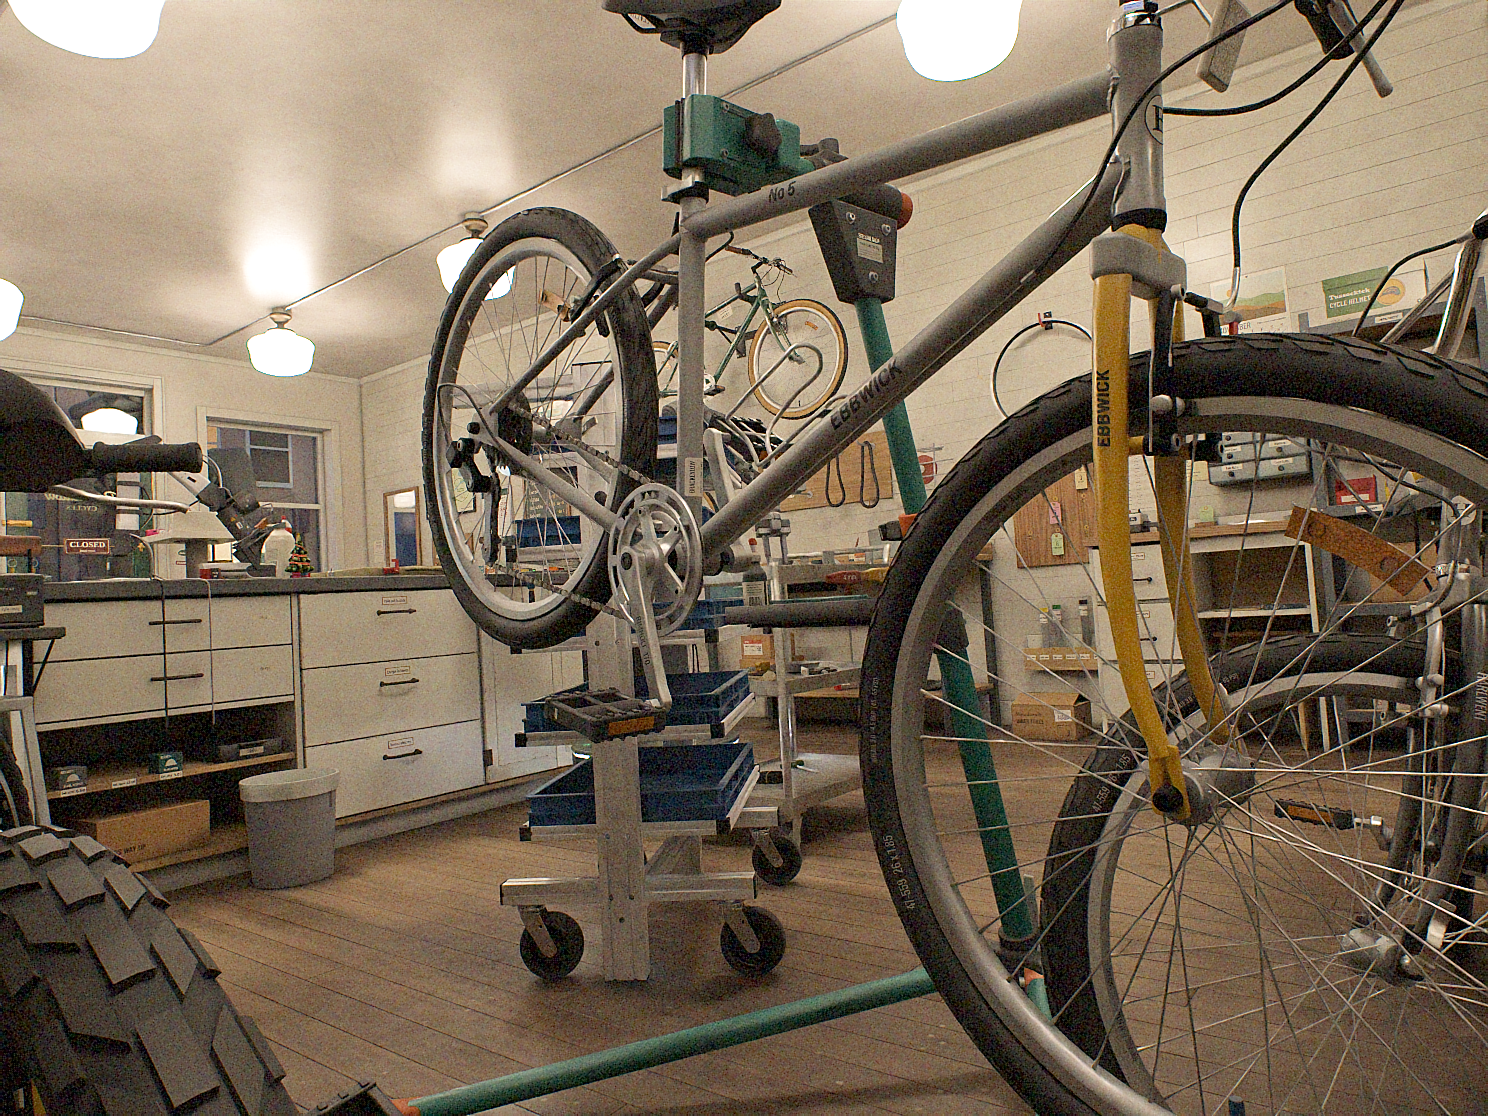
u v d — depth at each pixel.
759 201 1.045
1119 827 1.019
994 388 4.859
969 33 3.110
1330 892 2.096
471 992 1.841
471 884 2.588
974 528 0.848
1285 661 1.036
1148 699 0.688
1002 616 4.930
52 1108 0.219
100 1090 0.208
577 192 5.091
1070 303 4.720
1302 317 3.722
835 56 3.956
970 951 0.856
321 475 8.466
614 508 1.248
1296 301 4.119
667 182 5.039
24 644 2.452
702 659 6.171
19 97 3.870
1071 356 4.716
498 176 4.847
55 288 5.981
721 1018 1.657
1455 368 0.587
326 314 6.818
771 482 1.031
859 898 2.265
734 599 2.253
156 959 0.242
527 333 7.253
